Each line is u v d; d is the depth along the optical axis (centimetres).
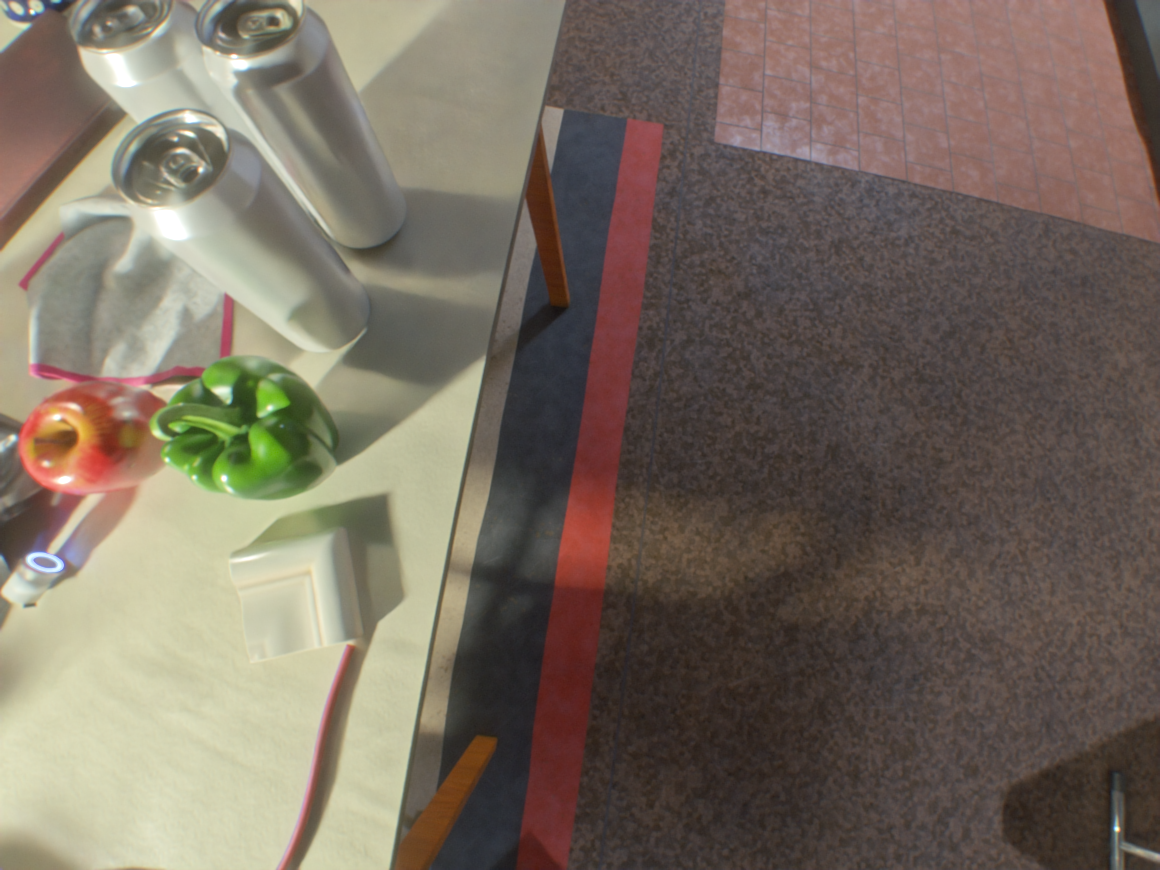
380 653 30.0
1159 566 111.8
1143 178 139.4
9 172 34.1
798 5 144.3
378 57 40.0
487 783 93.3
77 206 30.5
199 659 29.2
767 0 143.8
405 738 29.0
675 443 110.8
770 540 107.3
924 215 129.5
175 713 28.4
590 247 120.3
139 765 27.6
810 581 105.9
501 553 103.2
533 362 112.8
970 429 116.3
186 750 28.0
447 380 34.1
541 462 107.9
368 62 39.8
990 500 112.6
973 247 128.3
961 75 142.7
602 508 106.6
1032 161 136.9
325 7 41.0
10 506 27.9
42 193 34.7
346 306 30.6
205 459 23.9
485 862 90.2
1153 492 116.1
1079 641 106.5
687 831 93.6
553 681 98.3
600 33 136.3
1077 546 111.5
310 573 29.9
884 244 126.4
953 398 117.8
